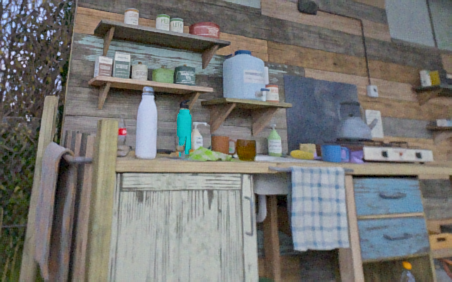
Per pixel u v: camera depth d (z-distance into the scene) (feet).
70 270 3.142
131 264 3.296
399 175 5.373
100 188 2.726
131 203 3.437
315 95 7.142
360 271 4.293
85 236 2.806
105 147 2.820
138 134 3.738
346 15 8.177
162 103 5.805
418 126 8.174
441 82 8.180
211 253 3.623
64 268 2.879
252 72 5.697
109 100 5.469
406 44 8.783
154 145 3.717
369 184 4.709
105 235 2.654
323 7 7.940
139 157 3.663
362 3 8.544
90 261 2.578
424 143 8.098
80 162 2.879
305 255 6.131
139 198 3.480
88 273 2.568
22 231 6.697
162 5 6.286
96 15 5.746
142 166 3.476
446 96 8.892
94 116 5.357
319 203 3.969
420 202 5.000
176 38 5.686
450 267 6.699
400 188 4.916
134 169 3.438
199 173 3.778
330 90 7.341
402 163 5.764
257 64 5.776
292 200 3.800
